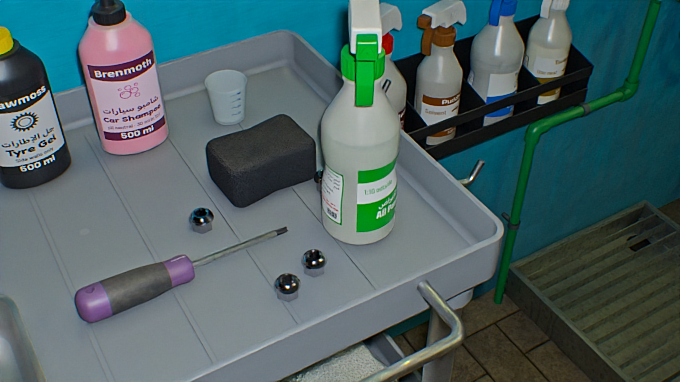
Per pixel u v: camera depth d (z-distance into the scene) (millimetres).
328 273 714
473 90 1242
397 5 1158
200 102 922
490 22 1172
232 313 678
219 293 695
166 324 668
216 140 784
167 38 988
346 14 1117
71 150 851
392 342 1019
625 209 1912
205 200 790
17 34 885
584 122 1614
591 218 1879
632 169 1843
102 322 670
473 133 1249
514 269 1758
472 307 1784
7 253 732
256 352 595
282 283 681
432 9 1110
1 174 788
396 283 645
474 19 1262
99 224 762
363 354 1009
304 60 955
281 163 775
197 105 917
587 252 1830
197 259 727
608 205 1886
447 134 1248
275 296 693
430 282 668
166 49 997
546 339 1716
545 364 1663
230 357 588
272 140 784
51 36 907
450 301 739
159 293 682
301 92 939
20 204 784
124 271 715
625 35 1509
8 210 777
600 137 1682
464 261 677
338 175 693
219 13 1007
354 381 973
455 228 759
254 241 730
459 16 1151
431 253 734
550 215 1766
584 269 1793
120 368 633
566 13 1376
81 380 625
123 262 724
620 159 1784
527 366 1659
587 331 1648
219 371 584
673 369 1640
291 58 983
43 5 881
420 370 1651
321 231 756
